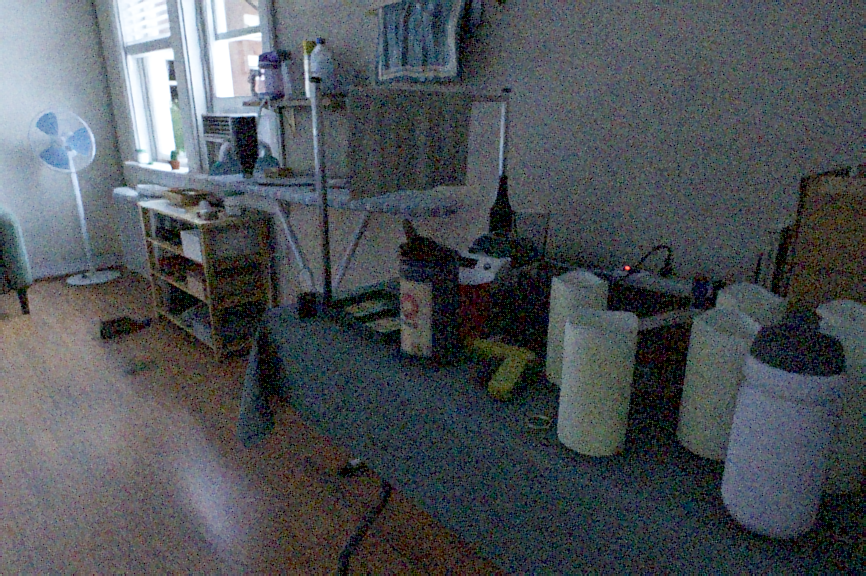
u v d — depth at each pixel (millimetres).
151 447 1913
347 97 1033
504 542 689
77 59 3716
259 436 1056
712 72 1134
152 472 1781
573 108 1369
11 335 2873
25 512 1611
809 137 1040
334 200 1536
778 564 470
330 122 2106
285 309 1069
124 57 3510
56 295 3498
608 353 577
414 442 782
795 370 451
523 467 639
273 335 1060
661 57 1198
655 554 534
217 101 2931
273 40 2249
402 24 1591
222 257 2507
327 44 2023
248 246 2588
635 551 550
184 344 2762
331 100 1799
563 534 616
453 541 1495
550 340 771
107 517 1587
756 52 1073
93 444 1933
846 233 675
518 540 671
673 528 521
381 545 1480
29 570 1410
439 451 745
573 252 1450
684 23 1153
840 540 498
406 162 1160
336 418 927
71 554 1458
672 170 1228
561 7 1340
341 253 2232
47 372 2466
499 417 690
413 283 788
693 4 1135
